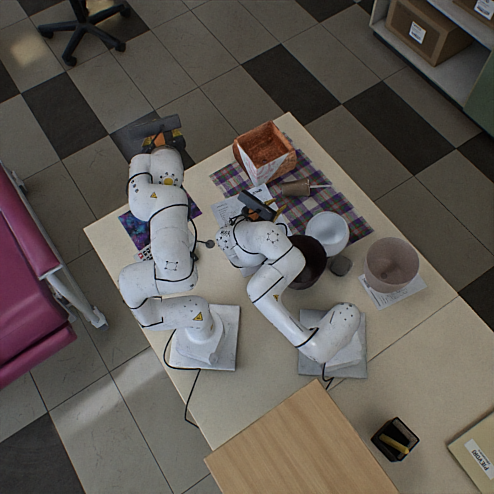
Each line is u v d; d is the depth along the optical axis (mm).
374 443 1292
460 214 2415
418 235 2376
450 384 1357
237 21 3085
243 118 2743
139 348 2196
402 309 1457
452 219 2405
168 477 1960
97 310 2134
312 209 1620
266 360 1410
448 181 2500
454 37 2567
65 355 2198
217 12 3130
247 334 1446
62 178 2622
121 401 2099
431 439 1298
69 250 2429
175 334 1441
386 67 2858
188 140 2693
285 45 2974
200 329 1242
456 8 2381
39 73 2968
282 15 3089
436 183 2499
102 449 2018
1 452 2031
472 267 2290
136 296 1021
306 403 1029
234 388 1380
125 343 2209
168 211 983
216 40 3020
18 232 1678
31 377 2161
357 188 1648
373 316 1452
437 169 2535
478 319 1433
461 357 1388
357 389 1363
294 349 1420
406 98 2750
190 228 1611
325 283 1505
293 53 2942
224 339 1421
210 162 1723
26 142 2740
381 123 2682
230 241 1327
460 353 1393
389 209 2446
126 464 1989
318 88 2812
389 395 1352
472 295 2231
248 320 1465
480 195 2456
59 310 1803
